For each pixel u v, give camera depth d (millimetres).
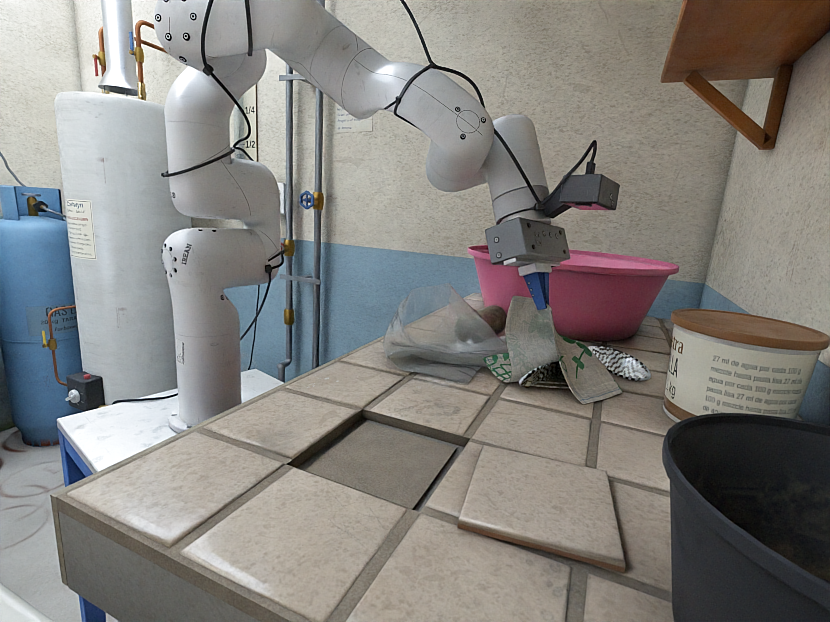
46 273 1732
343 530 290
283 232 1717
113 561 288
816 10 572
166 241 636
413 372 585
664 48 1119
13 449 1840
